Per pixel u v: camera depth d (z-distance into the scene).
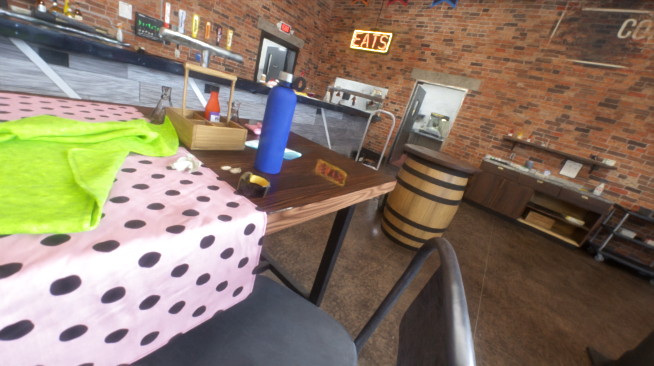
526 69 4.220
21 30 1.135
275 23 5.495
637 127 3.500
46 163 0.379
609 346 1.753
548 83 4.061
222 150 0.696
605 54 3.621
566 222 4.082
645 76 3.402
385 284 1.717
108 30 3.522
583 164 3.892
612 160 3.600
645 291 2.961
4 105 0.552
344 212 0.919
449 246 0.385
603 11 3.584
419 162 2.095
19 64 1.309
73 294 0.244
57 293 0.232
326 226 2.251
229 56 2.627
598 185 3.814
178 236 0.318
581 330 1.845
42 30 1.184
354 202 0.723
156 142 0.552
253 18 5.071
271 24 5.425
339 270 1.719
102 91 1.623
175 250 0.316
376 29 5.803
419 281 1.862
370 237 2.292
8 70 1.289
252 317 0.538
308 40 6.408
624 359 1.411
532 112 4.231
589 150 3.839
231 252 0.399
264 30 5.355
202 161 0.580
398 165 6.209
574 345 1.660
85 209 0.304
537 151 4.243
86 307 0.259
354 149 4.712
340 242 0.976
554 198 4.149
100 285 0.261
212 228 0.356
